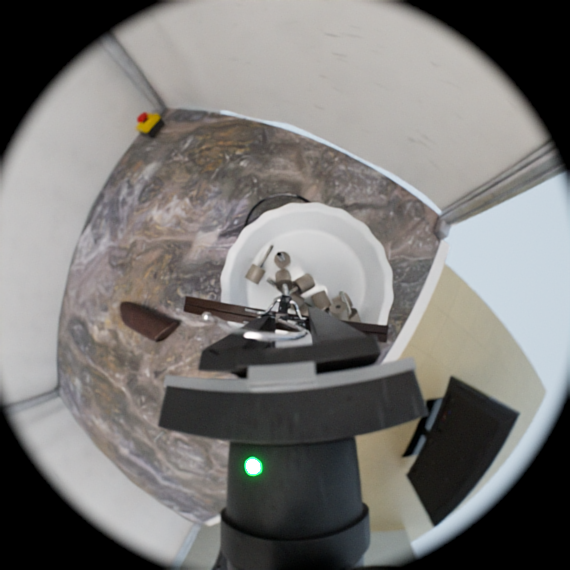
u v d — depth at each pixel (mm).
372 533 760
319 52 147
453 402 754
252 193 366
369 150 310
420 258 327
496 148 114
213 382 63
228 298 287
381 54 107
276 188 361
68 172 274
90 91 162
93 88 163
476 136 129
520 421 705
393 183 339
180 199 383
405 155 269
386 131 241
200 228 373
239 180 370
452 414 730
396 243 334
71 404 420
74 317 416
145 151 410
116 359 386
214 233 369
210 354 72
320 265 320
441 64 71
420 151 237
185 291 370
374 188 342
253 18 98
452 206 272
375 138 271
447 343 962
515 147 83
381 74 139
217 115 390
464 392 690
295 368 59
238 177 371
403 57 94
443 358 959
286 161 362
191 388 62
